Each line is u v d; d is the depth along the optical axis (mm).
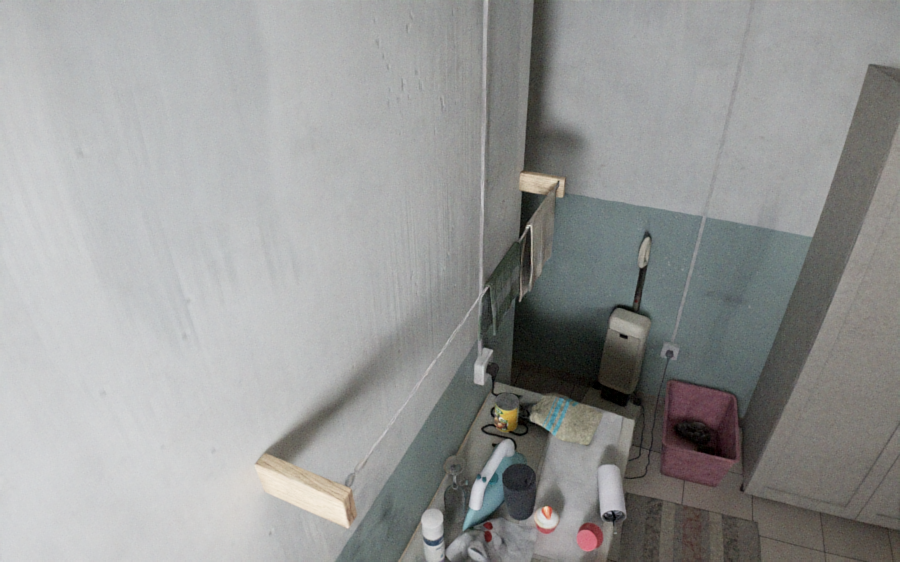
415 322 1117
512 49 1348
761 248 2331
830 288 1858
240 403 650
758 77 2011
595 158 2409
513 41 1343
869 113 1759
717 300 2529
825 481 2207
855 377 1930
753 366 2628
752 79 2022
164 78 459
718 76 2064
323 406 839
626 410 2820
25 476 392
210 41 498
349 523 681
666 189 2362
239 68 541
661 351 2745
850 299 1793
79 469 445
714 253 2424
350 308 857
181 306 534
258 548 737
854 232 1720
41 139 366
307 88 651
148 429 518
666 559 2171
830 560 2140
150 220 479
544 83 2329
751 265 2385
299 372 759
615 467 1485
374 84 789
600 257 2646
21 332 378
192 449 583
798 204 2182
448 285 1255
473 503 1359
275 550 780
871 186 1635
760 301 2450
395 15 802
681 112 2183
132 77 429
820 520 2318
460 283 1333
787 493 2307
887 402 1927
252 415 676
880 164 1586
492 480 1424
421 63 912
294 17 600
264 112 590
